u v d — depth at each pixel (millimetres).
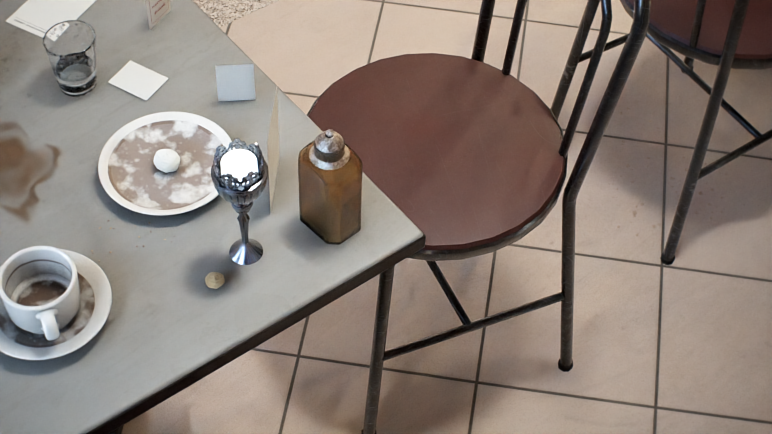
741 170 2578
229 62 1685
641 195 2532
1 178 1556
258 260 1487
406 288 2384
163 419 2203
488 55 2766
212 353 1408
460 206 1906
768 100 2702
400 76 2070
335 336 2316
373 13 2841
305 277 1473
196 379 1409
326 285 1467
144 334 1421
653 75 2740
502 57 2763
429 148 1974
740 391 2255
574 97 2694
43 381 1380
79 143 1594
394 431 2198
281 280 1470
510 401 2238
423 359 2289
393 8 2853
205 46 1703
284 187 1555
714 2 2197
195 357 1404
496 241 1881
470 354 2298
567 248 2034
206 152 1579
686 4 2192
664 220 2495
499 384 2260
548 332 2329
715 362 2293
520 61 2758
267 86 1659
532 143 1986
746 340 2323
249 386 2248
